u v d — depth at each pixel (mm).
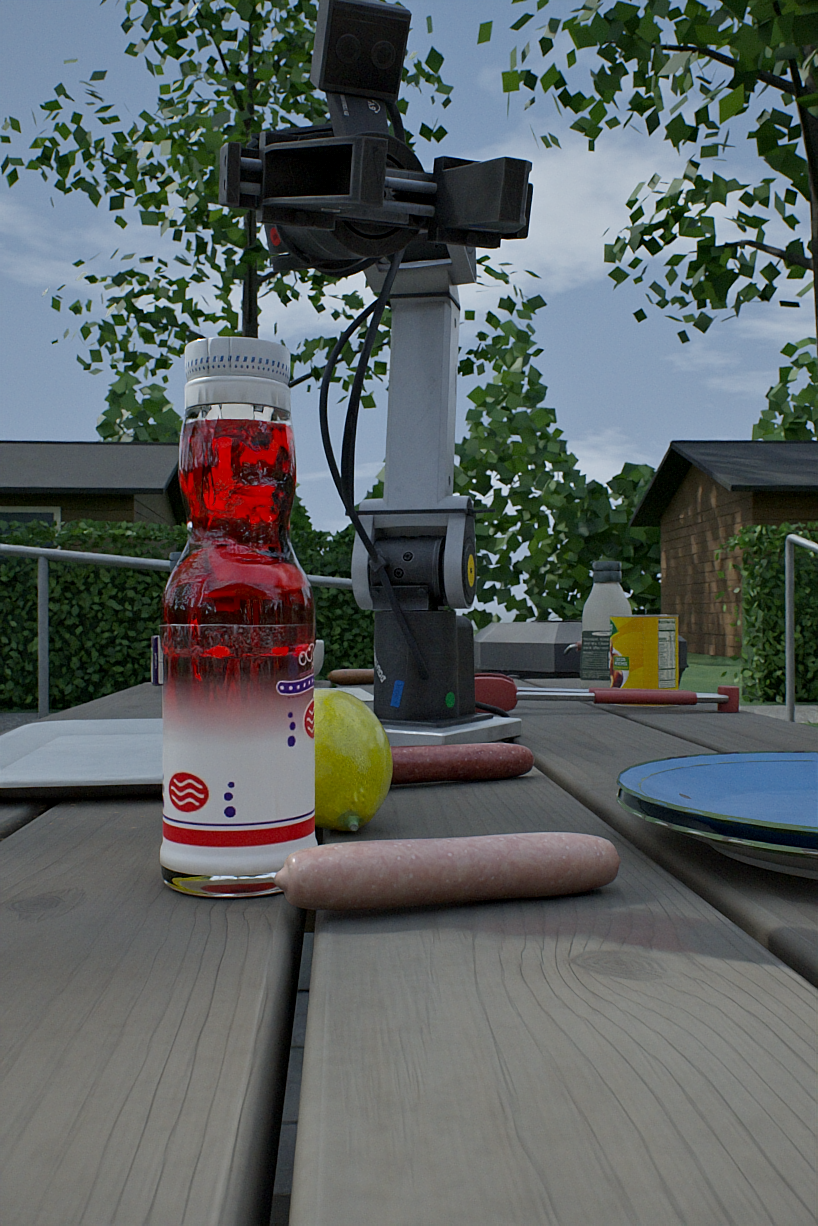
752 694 6381
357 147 401
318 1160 193
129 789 573
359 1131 204
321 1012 266
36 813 558
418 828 493
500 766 628
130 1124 207
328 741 471
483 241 500
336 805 467
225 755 369
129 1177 187
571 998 274
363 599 833
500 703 1052
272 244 605
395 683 812
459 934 329
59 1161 193
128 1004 270
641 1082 225
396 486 840
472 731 790
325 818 471
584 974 292
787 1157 193
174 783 377
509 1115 210
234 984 285
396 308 868
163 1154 195
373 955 309
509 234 517
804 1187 183
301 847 383
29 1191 183
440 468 834
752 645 6354
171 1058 237
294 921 358
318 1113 211
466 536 821
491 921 343
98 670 6167
